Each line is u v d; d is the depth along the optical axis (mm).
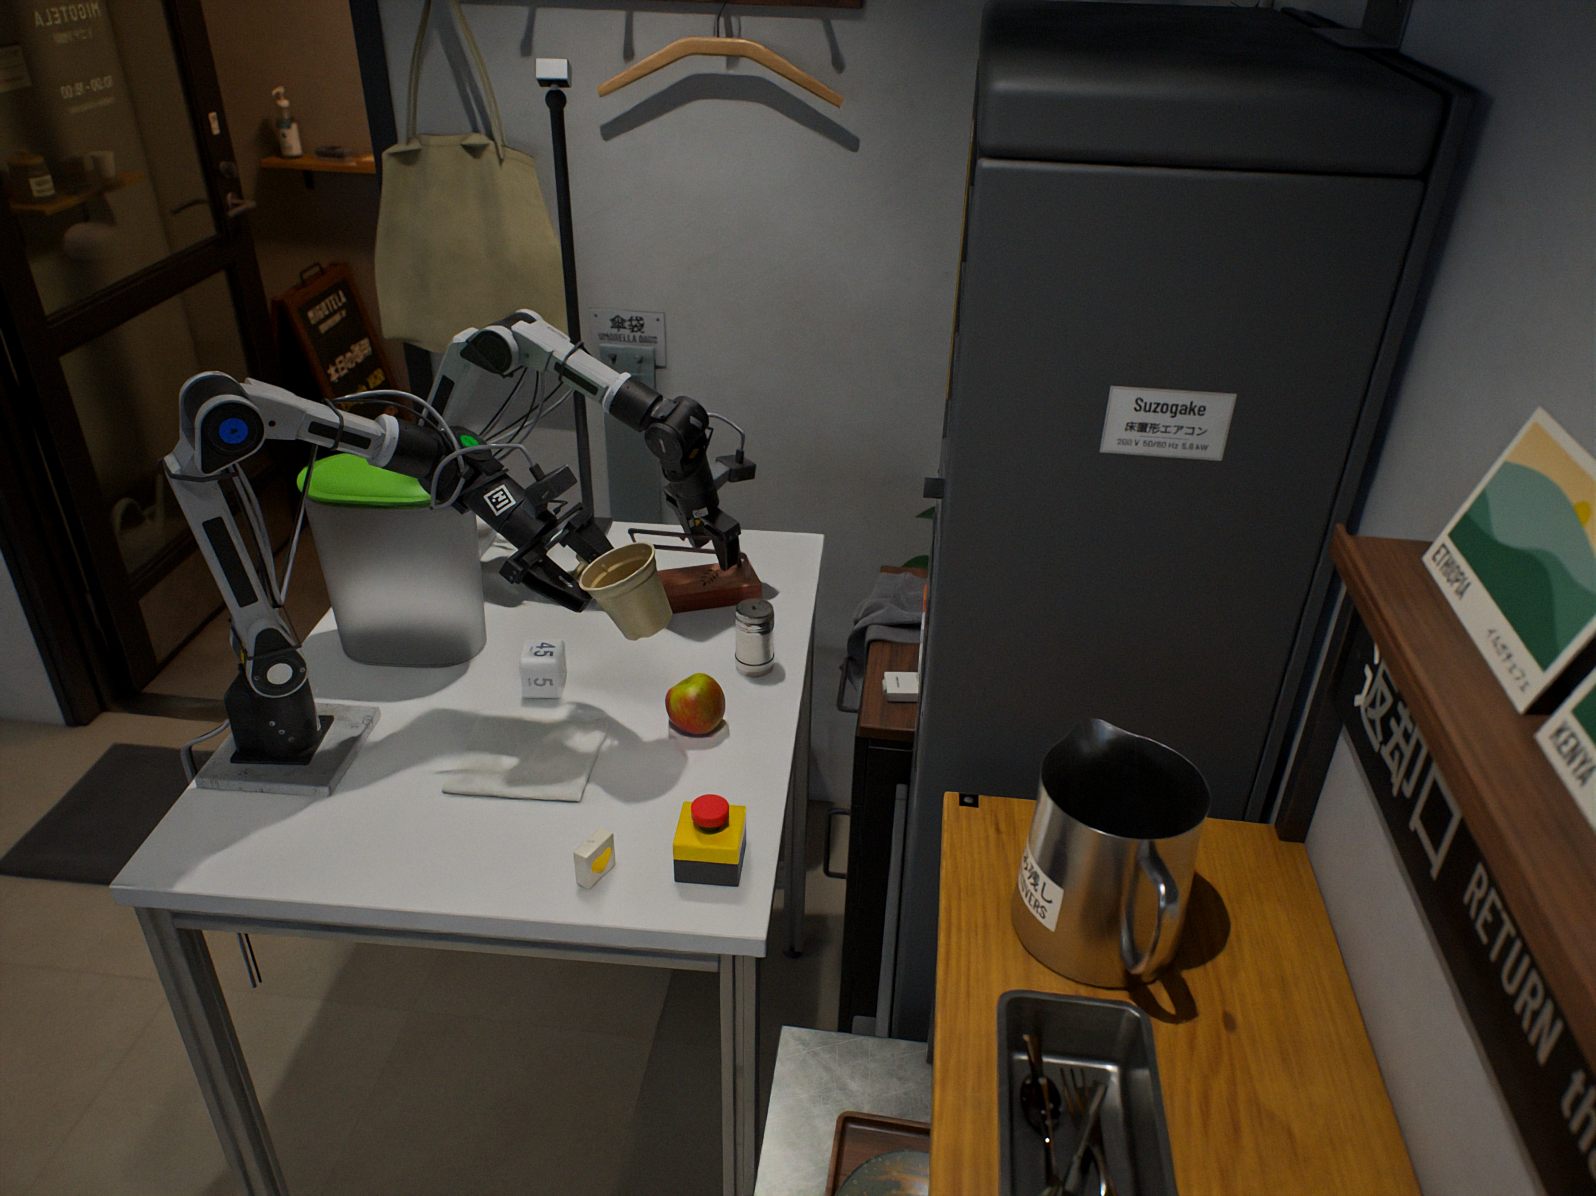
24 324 2562
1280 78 763
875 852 1788
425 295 2161
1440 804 687
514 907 1229
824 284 2139
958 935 852
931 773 1042
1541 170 661
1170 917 737
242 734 1384
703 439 1607
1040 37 915
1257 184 763
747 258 2132
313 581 3533
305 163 3590
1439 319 776
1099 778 863
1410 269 778
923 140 1993
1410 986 734
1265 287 795
